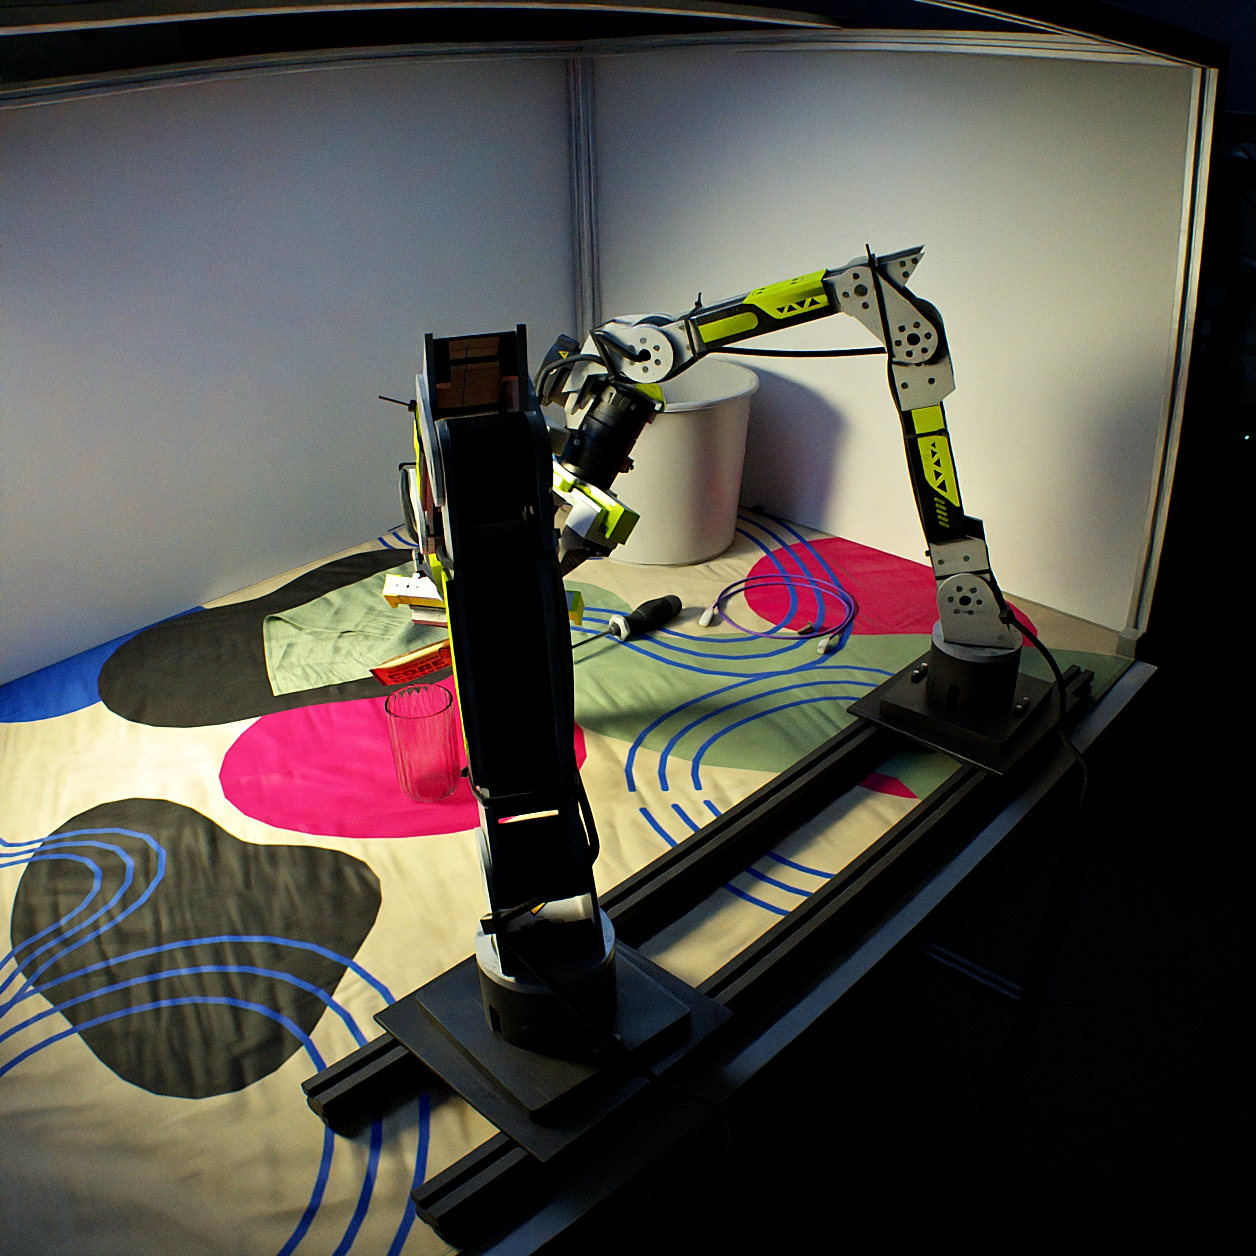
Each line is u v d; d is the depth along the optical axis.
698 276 1.623
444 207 1.544
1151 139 1.062
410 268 1.541
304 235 1.399
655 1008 0.750
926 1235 1.445
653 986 0.770
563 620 0.669
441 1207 0.620
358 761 1.128
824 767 1.044
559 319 1.778
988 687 1.061
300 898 0.935
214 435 1.407
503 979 0.690
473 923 0.908
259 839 1.011
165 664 1.324
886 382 1.458
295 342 1.449
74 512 1.292
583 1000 0.700
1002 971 1.946
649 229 1.655
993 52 1.126
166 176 1.226
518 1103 0.682
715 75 1.453
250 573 1.518
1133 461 1.234
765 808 0.991
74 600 1.328
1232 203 2.492
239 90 1.249
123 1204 0.634
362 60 1.326
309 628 1.395
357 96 1.374
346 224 1.439
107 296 1.228
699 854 0.936
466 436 0.618
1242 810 2.315
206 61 1.175
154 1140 0.687
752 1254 1.443
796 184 1.435
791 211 1.459
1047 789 1.046
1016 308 1.275
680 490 1.463
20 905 0.910
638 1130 0.713
